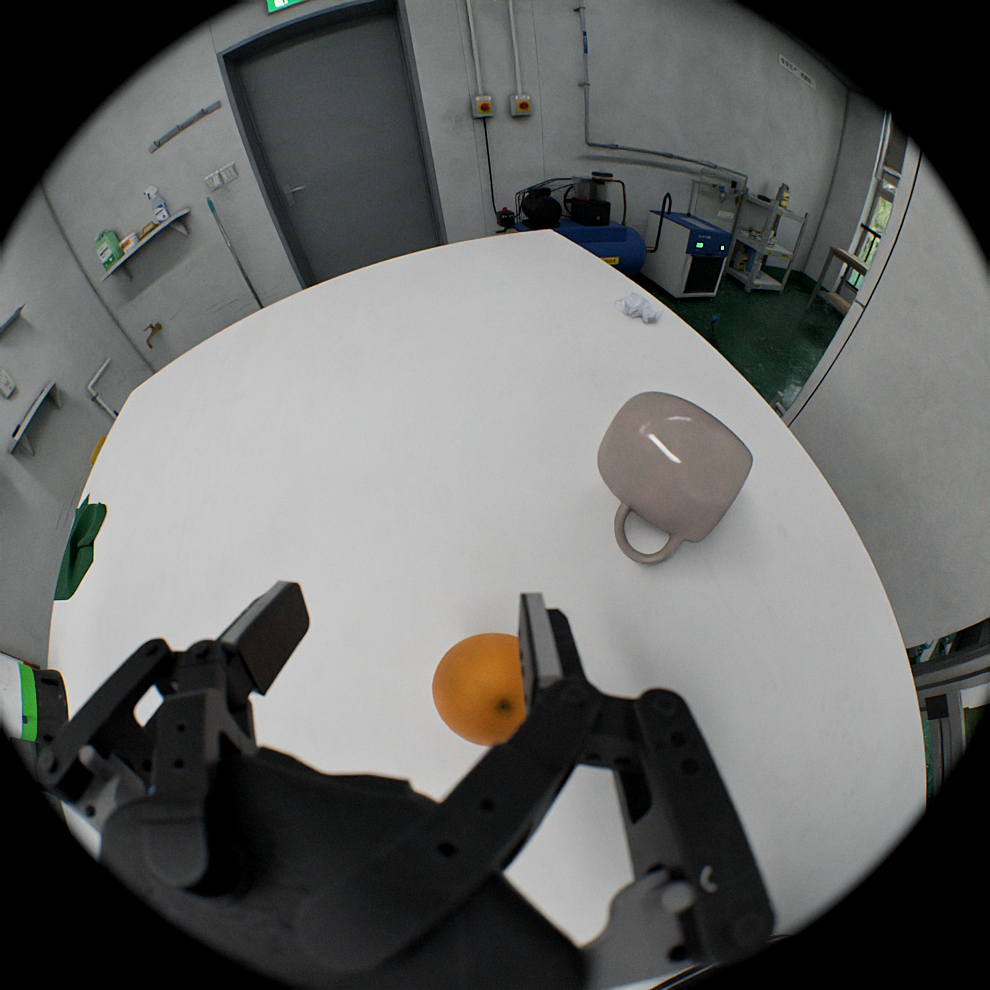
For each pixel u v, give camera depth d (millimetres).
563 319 416
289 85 643
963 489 98
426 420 334
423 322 445
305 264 1617
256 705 192
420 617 229
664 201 1402
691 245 1481
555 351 377
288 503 296
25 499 463
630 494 211
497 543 256
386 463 309
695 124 1045
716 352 363
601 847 124
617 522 231
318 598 242
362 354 419
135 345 1298
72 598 242
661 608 213
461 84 855
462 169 1302
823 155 911
